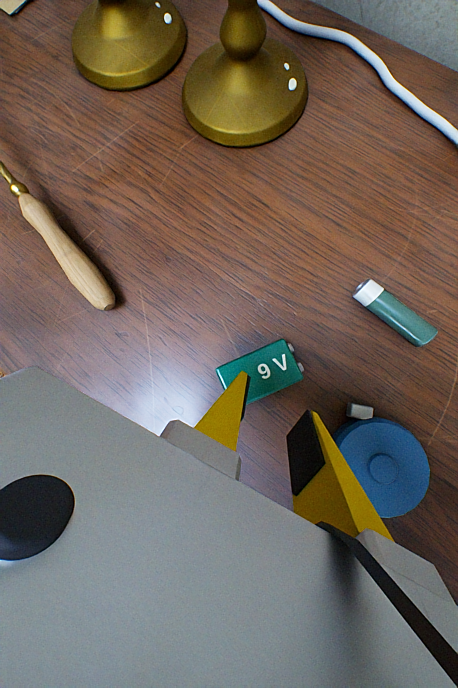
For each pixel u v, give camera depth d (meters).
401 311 0.151
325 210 0.180
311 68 0.200
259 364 0.149
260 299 0.173
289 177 0.186
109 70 0.200
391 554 0.052
